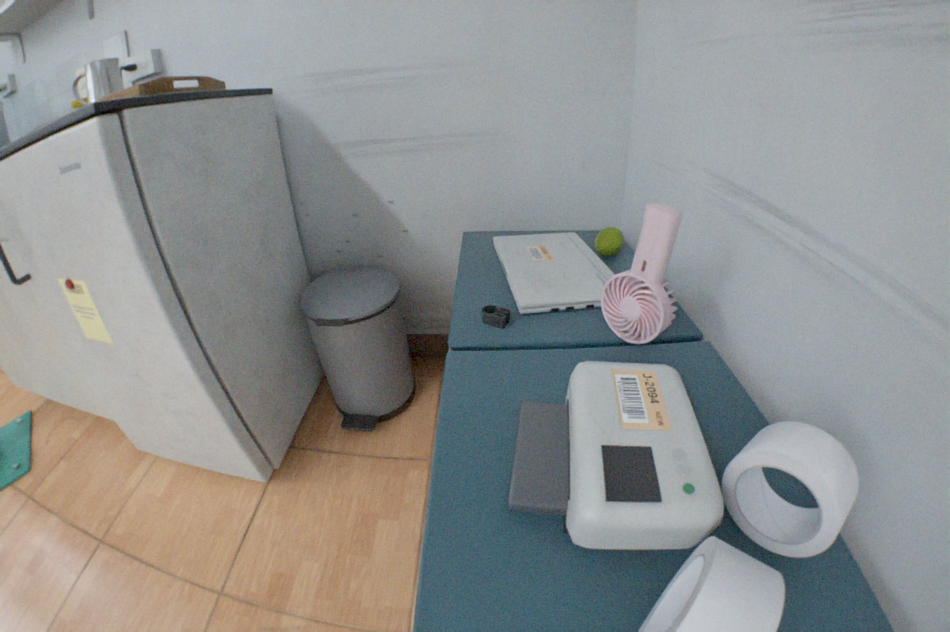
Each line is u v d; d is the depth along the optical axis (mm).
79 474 613
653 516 201
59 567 385
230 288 622
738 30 370
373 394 857
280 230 814
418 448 833
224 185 596
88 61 672
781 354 350
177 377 519
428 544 251
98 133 316
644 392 300
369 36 720
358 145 847
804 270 316
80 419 782
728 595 120
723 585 126
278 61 740
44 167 331
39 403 797
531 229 943
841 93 235
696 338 482
